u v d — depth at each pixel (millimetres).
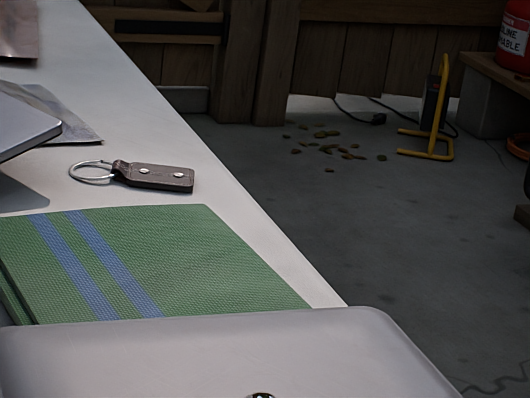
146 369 400
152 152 832
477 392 2071
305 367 416
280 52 3194
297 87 3403
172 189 767
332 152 3145
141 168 786
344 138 3267
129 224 673
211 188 784
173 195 764
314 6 3278
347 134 3303
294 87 3400
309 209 2752
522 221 2836
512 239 2748
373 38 3439
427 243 2659
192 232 675
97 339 414
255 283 625
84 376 391
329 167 3034
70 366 395
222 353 417
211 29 3130
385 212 2798
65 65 998
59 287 591
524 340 2280
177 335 425
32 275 599
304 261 700
